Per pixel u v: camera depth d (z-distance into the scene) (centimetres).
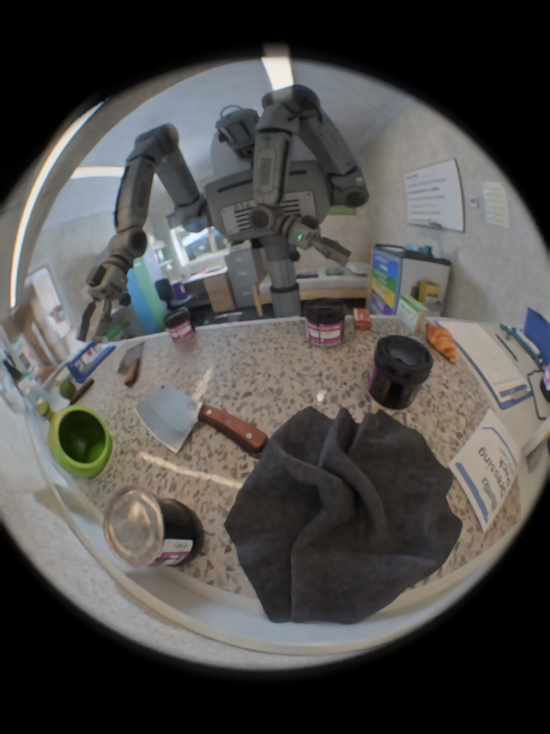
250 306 309.7
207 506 16.7
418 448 15.4
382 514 10.2
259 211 32.3
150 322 255.4
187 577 9.2
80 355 48.1
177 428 25.5
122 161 68.8
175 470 20.8
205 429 25.8
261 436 20.8
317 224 31.7
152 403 31.6
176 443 23.4
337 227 234.3
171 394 32.4
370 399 24.0
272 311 274.3
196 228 52.7
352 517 12.3
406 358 18.8
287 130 15.4
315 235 33.2
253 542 12.2
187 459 22.0
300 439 21.0
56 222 77.1
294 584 7.6
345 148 20.9
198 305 386.0
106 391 39.3
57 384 54.2
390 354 20.0
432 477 11.7
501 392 13.7
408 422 19.3
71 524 7.6
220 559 11.4
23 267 13.3
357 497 14.0
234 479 19.2
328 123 13.8
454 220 52.3
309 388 28.3
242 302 300.5
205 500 17.3
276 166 22.8
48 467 14.9
